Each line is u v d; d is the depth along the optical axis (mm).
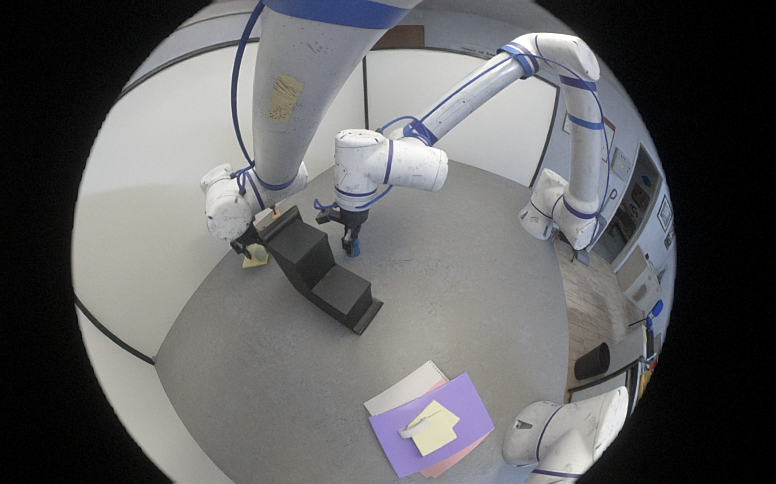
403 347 407
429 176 341
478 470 169
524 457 124
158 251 322
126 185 140
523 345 369
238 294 500
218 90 288
